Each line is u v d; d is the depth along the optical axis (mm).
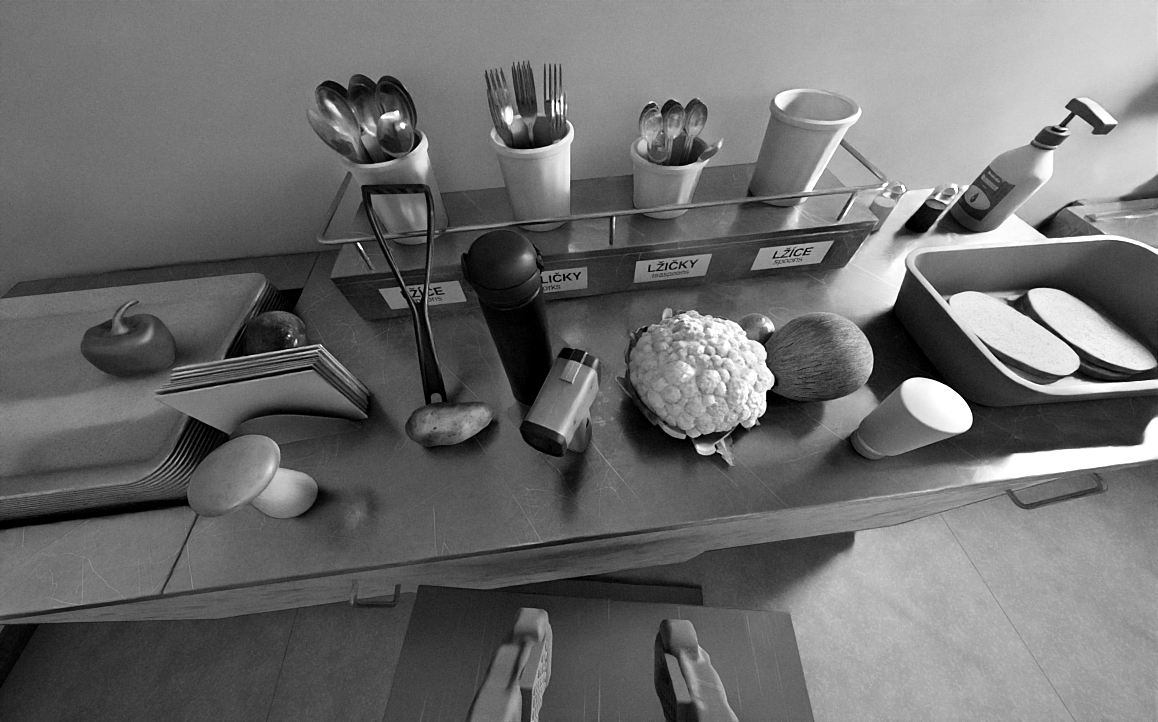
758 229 544
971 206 658
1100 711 886
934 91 600
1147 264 505
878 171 528
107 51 449
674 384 395
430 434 429
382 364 541
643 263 562
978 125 656
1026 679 924
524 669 143
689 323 421
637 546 603
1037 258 534
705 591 1056
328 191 618
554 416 312
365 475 445
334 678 974
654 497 418
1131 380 476
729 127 609
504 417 483
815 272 621
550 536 398
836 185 604
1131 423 448
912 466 427
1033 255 531
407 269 521
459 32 472
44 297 579
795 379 426
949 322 458
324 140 416
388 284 538
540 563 638
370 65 489
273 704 948
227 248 682
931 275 544
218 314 564
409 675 444
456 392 508
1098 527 1114
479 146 588
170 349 495
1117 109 662
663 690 151
